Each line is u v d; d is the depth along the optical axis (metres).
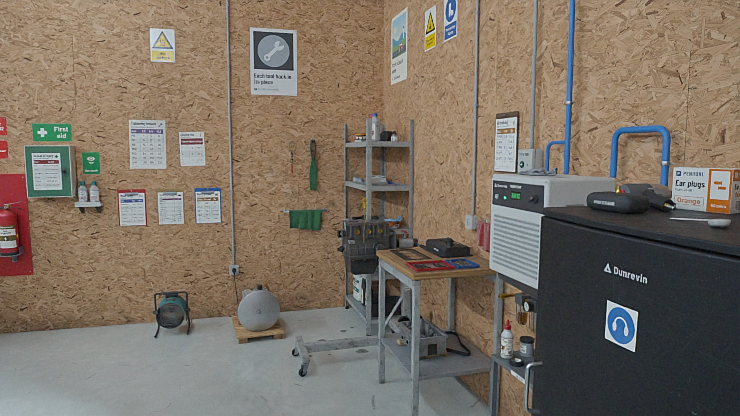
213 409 2.907
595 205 1.340
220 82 4.343
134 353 3.707
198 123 4.329
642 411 1.023
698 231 0.983
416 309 2.601
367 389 3.176
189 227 4.403
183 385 3.205
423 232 3.892
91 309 4.242
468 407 2.946
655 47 1.724
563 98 2.223
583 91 2.094
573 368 1.240
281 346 3.879
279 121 4.525
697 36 1.562
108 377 3.298
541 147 2.394
